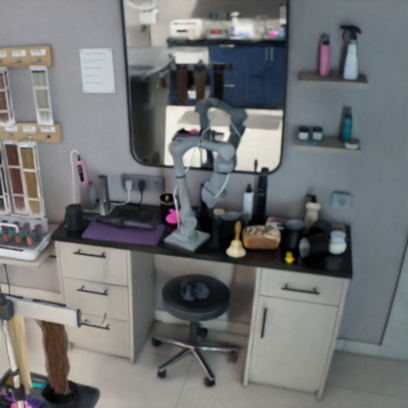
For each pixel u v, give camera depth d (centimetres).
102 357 312.5
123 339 296.5
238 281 295.2
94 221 287.7
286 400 261.3
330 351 240.2
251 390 271.6
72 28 268.0
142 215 286.2
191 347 289.5
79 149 301.3
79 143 299.5
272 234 236.4
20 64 289.3
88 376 300.7
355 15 204.9
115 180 300.6
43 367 312.4
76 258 283.8
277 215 266.2
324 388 262.9
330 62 219.4
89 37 266.4
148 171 288.6
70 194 318.9
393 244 243.3
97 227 281.6
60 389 173.4
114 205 300.6
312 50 220.7
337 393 258.2
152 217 282.8
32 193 320.6
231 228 251.6
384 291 256.5
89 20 261.8
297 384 257.8
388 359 270.4
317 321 236.3
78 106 288.5
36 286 367.6
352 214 246.9
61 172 314.2
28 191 321.8
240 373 283.6
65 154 307.1
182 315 265.6
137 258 279.8
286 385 267.1
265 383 272.7
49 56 279.4
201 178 276.3
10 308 160.2
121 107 277.6
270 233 236.4
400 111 214.1
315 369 248.7
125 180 295.1
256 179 262.5
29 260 301.7
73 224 280.9
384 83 212.1
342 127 230.2
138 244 262.0
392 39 202.0
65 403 194.5
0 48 289.9
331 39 214.5
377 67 210.5
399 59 204.4
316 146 227.2
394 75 208.5
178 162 239.5
